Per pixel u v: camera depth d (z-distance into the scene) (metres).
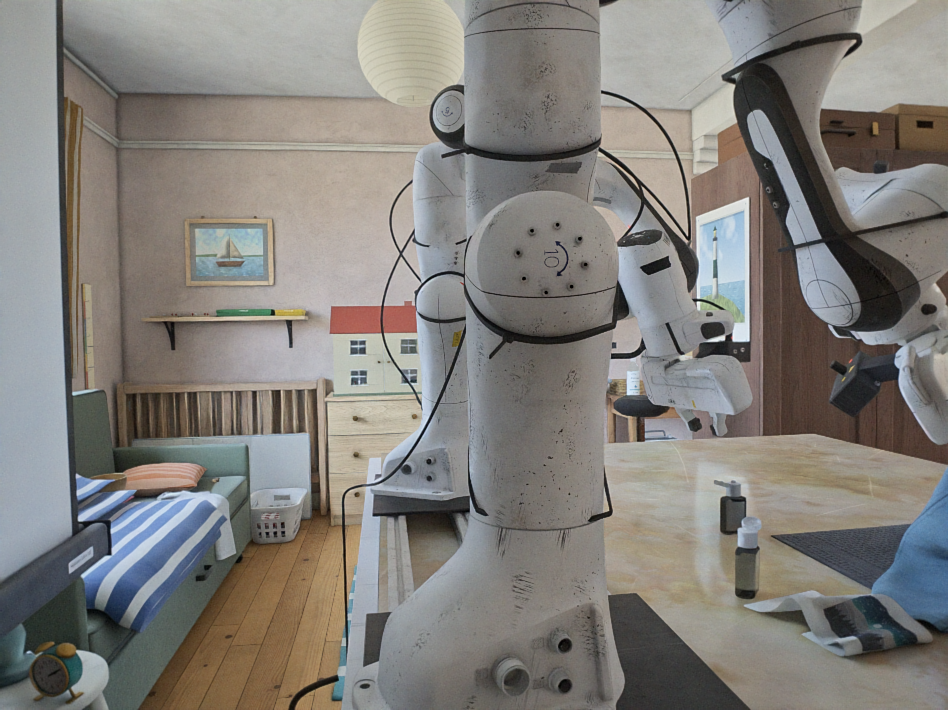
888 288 0.528
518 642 0.459
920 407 0.619
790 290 2.368
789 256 2.363
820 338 2.390
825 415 2.404
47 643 1.253
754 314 2.406
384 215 4.379
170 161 4.176
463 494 1.134
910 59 3.753
